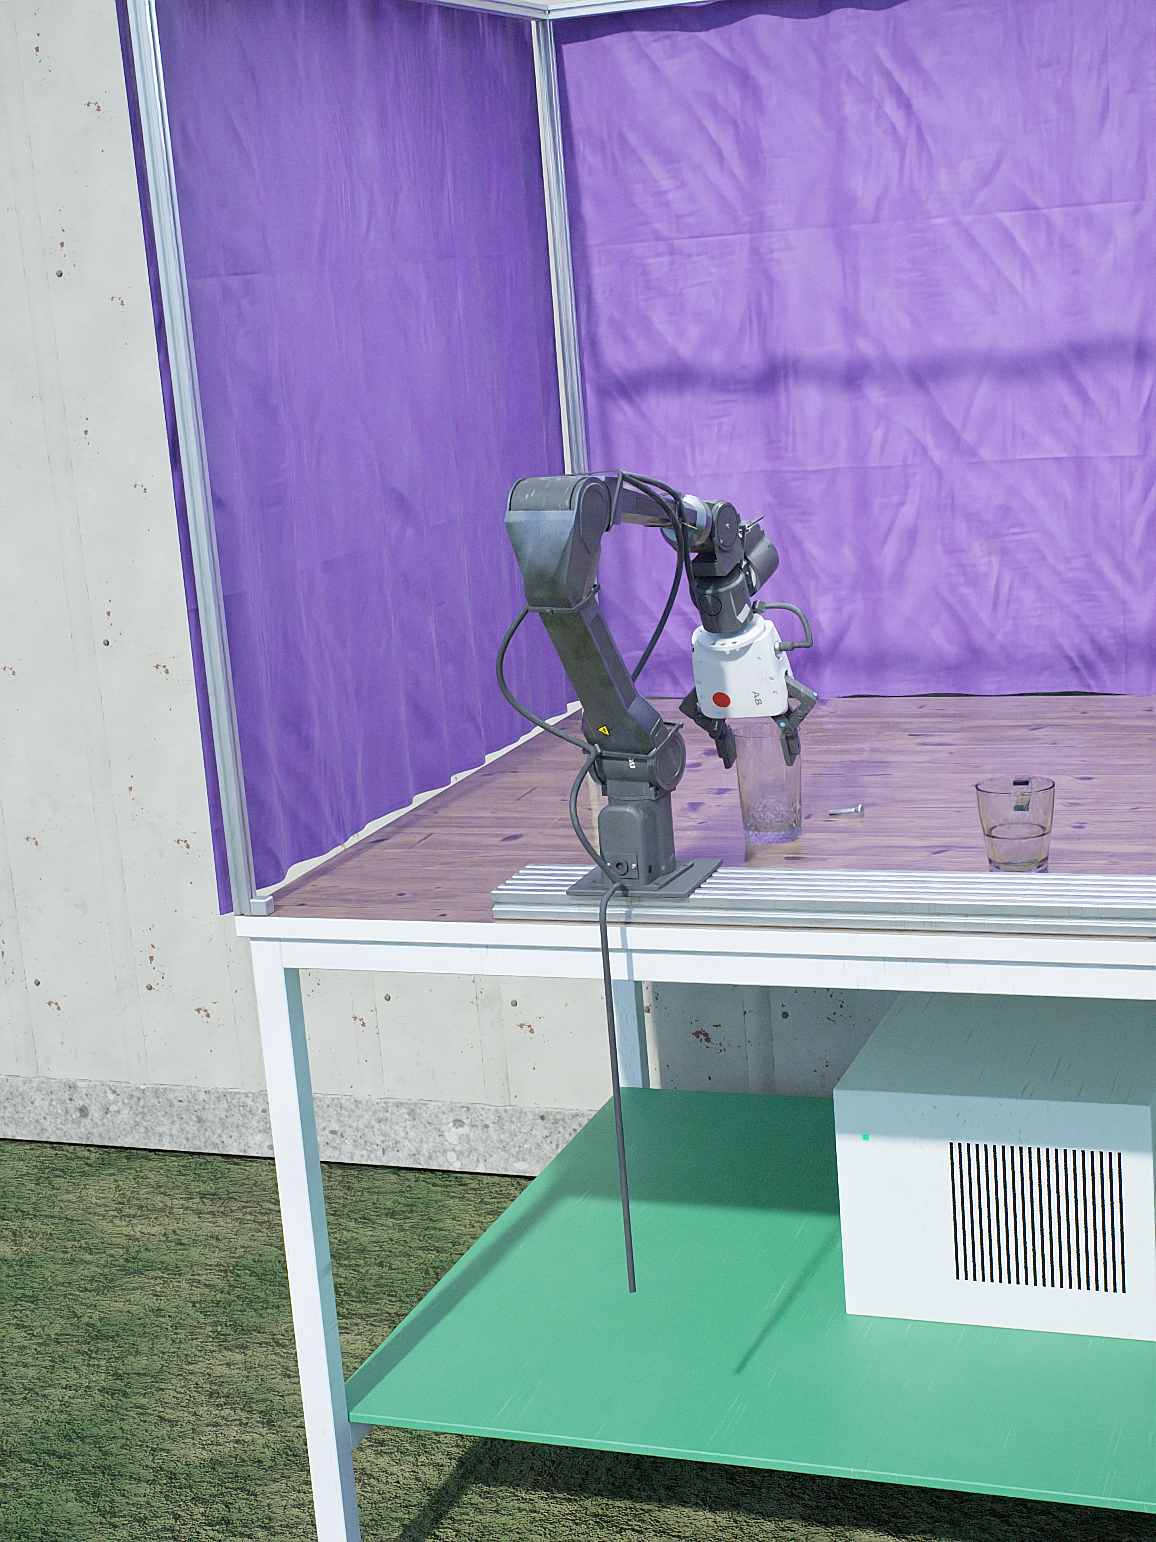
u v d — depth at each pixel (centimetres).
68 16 371.0
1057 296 318.1
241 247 255.2
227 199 252.7
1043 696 329.1
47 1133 423.1
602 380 343.1
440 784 302.6
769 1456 248.9
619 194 335.4
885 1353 269.4
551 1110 385.0
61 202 379.1
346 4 279.7
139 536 388.4
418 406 299.1
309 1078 256.7
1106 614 325.0
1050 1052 279.9
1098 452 319.9
